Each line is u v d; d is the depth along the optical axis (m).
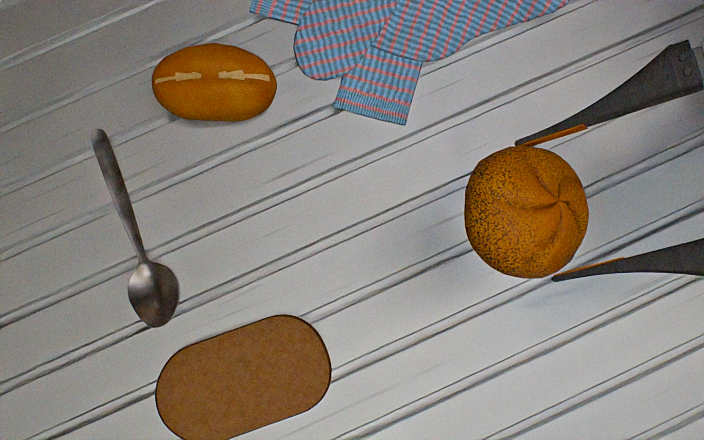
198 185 0.692
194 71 0.657
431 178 0.694
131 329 0.689
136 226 0.685
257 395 0.662
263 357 0.666
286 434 0.669
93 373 0.673
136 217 0.688
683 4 0.714
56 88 0.701
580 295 0.684
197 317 0.679
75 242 0.685
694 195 0.695
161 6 0.710
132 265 0.696
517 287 0.696
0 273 0.682
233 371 0.664
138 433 0.668
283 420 0.670
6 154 0.694
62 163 0.705
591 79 0.706
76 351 0.687
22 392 0.671
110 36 0.706
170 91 0.658
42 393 0.671
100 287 0.681
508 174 0.468
